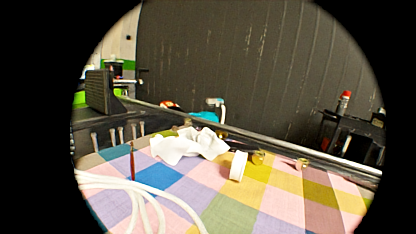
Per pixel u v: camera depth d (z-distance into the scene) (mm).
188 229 156
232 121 2137
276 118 1843
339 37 1290
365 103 1351
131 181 191
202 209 187
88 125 367
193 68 2194
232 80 1971
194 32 2021
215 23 1848
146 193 180
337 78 1425
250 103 1942
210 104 1401
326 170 342
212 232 157
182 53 2210
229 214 186
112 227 133
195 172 262
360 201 233
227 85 2020
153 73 2608
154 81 2644
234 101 2040
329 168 357
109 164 235
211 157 315
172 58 2322
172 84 2465
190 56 2160
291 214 198
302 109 1680
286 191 247
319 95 1554
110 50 2533
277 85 1734
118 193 182
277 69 1684
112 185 182
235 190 233
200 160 303
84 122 375
